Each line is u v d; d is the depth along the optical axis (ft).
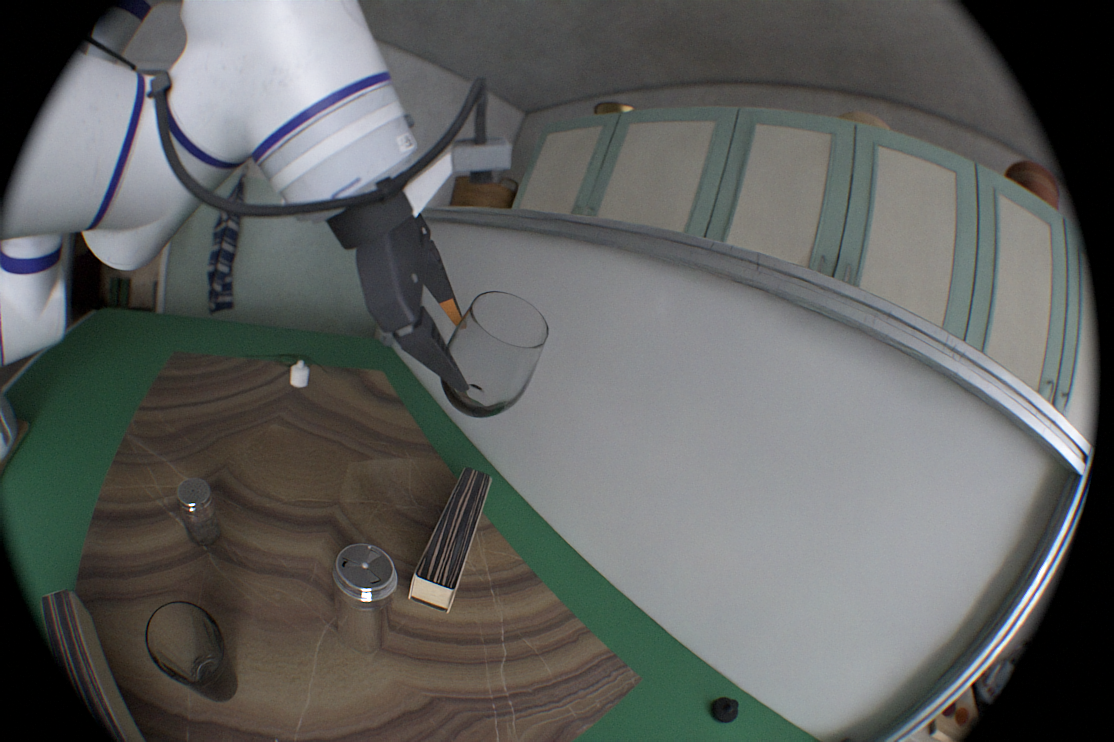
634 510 1.709
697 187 2.957
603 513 1.849
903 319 0.755
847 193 1.837
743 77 3.133
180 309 4.240
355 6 0.312
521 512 2.165
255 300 5.357
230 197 3.984
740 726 0.804
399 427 2.605
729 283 1.434
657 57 3.577
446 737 0.679
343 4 0.284
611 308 1.931
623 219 3.655
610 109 4.062
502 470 2.520
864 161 1.647
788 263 1.118
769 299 1.289
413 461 2.259
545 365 2.280
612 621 1.453
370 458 2.086
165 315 2.324
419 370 3.682
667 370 1.656
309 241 5.658
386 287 0.626
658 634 1.406
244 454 1.516
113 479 0.714
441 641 1.087
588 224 1.937
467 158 0.586
